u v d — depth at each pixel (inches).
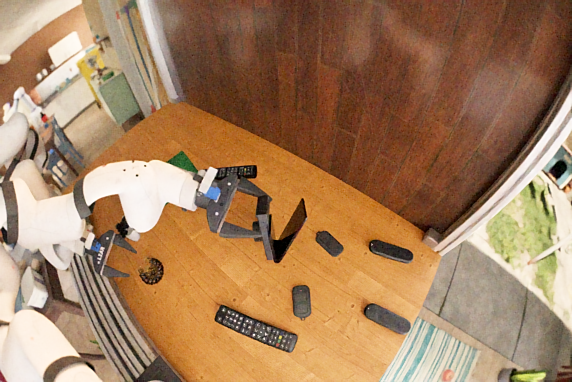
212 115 35.23
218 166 28.05
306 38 15.07
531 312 38.30
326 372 14.93
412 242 21.39
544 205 63.18
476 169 13.03
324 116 20.75
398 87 13.57
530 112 6.98
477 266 52.15
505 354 33.66
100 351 38.81
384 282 19.24
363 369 14.81
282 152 29.10
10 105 58.75
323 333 16.96
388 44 11.49
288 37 15.94
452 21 7.26
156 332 16.48
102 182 9.72
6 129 5.72
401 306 17.76
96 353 38.07
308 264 20.63
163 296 18.62
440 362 38.14
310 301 18.41
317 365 15.34
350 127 19.64
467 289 48.63
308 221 23.23
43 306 18.92
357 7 10.52
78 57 102.49
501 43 5.86
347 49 13.82
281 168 27.47
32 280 17.70
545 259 47.51
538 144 6.87
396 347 15.62
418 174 17.84
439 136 13.90
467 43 7.64
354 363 15.22
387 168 20.05
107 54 74.04
